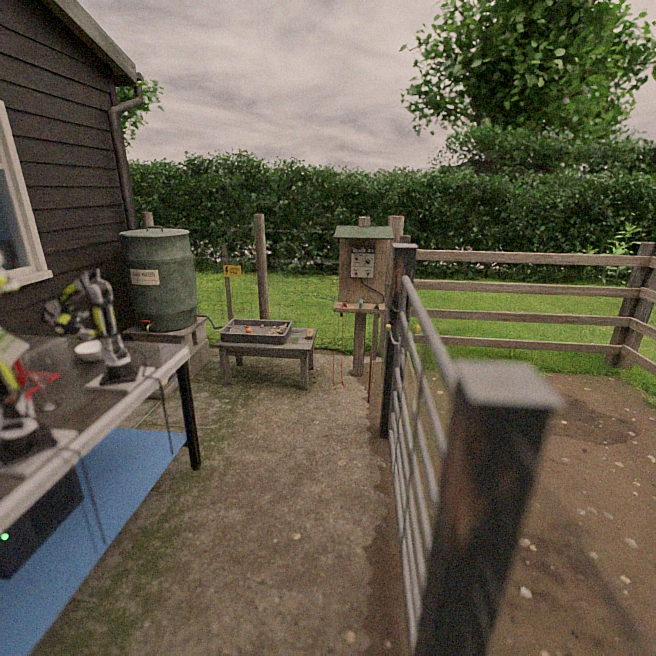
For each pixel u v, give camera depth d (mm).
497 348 3878
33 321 2466
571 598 1560
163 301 3024
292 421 2730
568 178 6369
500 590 715
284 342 3070
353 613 1498
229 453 2394
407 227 6685
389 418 2418
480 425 590
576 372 3461
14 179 2299
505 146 10727
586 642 1408
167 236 2891
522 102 13108
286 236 6966
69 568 1421
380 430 2559
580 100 23124
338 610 1508
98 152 3005
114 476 1875
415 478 1400
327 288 6297
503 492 632
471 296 5855
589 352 3522
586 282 6829
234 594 1564
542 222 6600
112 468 1928
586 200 6336
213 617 1479
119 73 3167
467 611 746
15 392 1094
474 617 750
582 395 3118
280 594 1561
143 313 3060
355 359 3329
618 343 3493
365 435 2583
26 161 2374
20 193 2327
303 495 2072
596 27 12256
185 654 1361
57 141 2599
